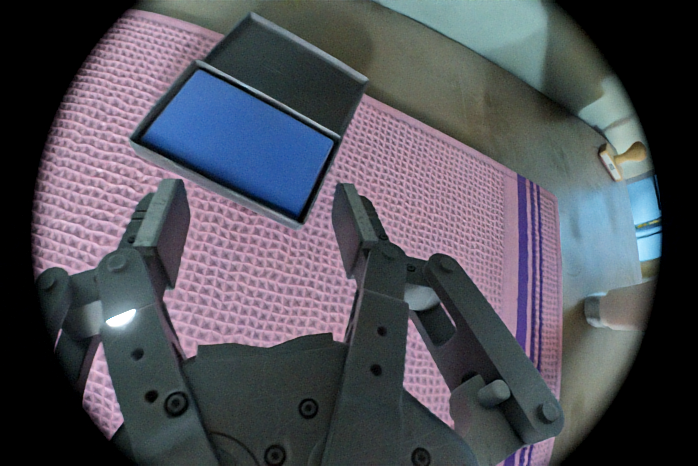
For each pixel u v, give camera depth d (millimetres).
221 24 193
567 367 251
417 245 209
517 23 269
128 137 135
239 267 159
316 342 64
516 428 59
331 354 61
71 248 127
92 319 64
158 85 163
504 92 314
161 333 51
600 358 279
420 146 233
